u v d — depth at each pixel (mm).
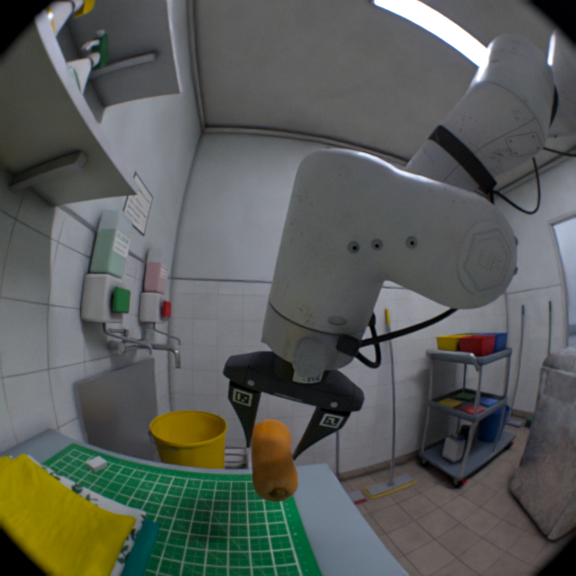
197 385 1150
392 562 98
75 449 216
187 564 92
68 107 106
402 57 727
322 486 274
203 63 818
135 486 200
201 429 750
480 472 863
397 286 1495
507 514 365
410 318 1479
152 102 585
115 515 105
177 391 1120
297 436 1211
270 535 164
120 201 588
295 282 124
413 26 480
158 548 101
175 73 317
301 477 302
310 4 467
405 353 1433
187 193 1300
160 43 218
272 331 143
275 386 174
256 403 192
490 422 1085
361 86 1026
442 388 1465
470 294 98
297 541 154
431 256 98
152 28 169
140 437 644
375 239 104
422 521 643
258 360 177
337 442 1102
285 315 132
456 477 833
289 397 176
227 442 1126
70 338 378
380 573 86
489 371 1617
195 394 1139
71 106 107
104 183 274
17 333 199
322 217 108
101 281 451
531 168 1197
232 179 1373
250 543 146
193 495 222
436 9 300
